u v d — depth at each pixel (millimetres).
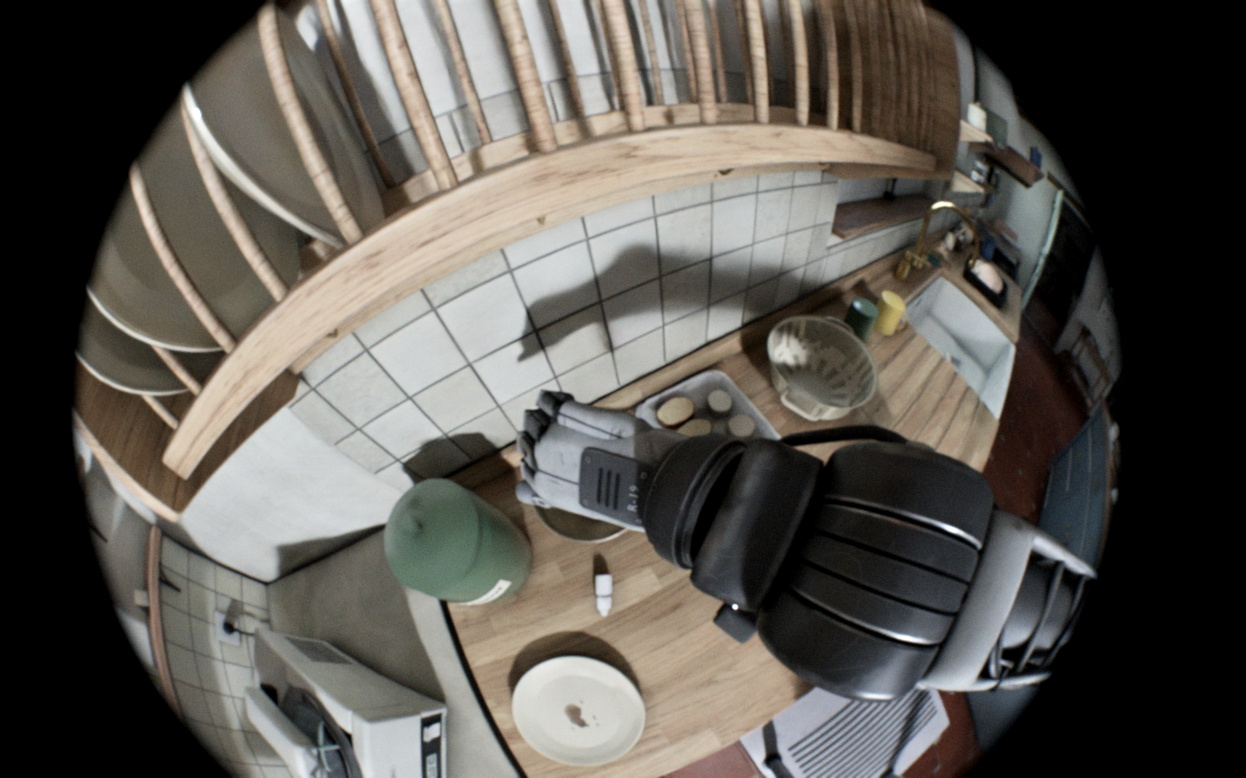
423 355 387
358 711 212
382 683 347
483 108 211
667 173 134
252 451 320
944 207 486
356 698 246
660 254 442
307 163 64
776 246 528
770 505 103
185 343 60
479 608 470
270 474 365
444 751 291
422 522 355
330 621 465
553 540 527
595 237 381
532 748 309
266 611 457
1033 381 1055
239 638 295
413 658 423
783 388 527
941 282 824
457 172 215
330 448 410
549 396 197
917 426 490
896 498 64
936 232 873
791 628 73
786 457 106
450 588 337
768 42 177
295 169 89
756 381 639
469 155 208
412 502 378
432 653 430
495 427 548
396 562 336
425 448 502
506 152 220
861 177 348
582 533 497
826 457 514
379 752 180
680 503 119
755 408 586
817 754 319
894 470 68
